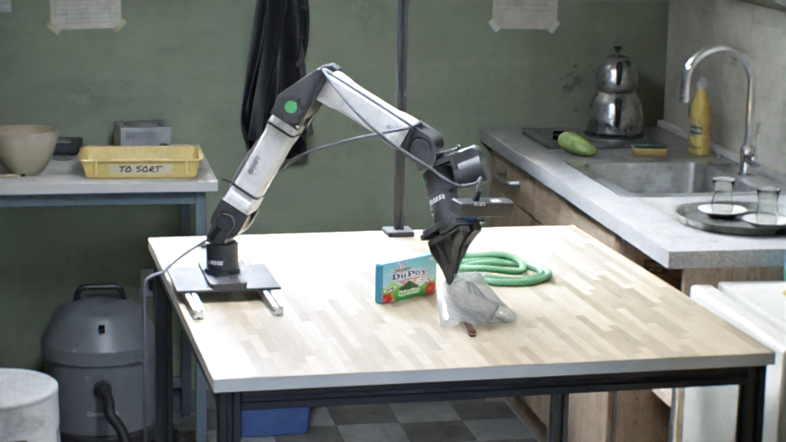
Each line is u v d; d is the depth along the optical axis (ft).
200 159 15.977
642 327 10.514
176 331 18.363
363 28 18.062
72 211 17.916
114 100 17.763
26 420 13.442
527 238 12.900
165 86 17.825
